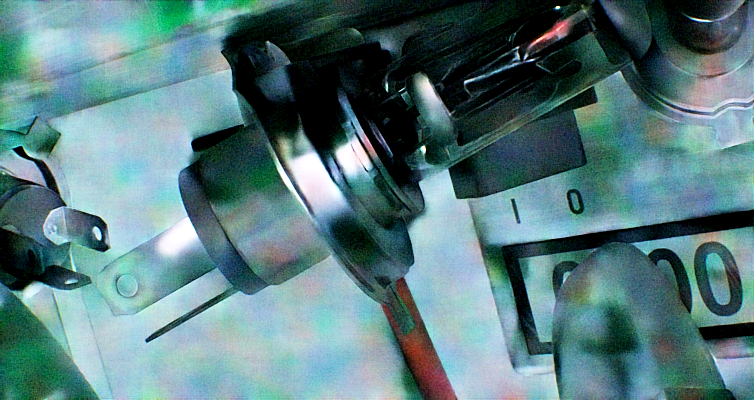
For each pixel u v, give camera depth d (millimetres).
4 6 144
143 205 1419
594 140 601
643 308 243
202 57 252
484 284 1181
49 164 384
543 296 632
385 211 233
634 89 357
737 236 567
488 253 649
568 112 449
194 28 133
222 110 1320
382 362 1270
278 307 1334
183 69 326
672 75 351
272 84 228
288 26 204
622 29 224
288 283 1319
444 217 1190
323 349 1311
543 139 447
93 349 1524
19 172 384
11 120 347
